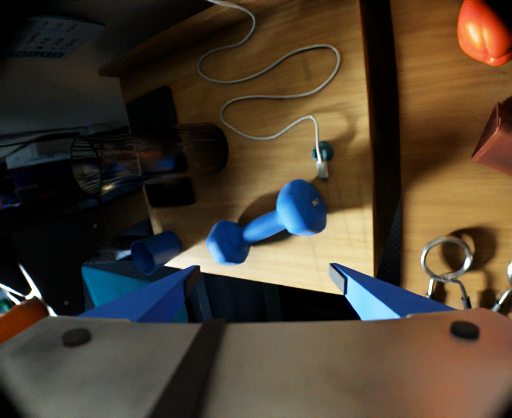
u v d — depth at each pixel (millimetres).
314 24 304
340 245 375
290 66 334
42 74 506
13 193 2201
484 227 296
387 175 508
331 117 329
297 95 338
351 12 280
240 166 418
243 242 400
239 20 342
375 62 387
